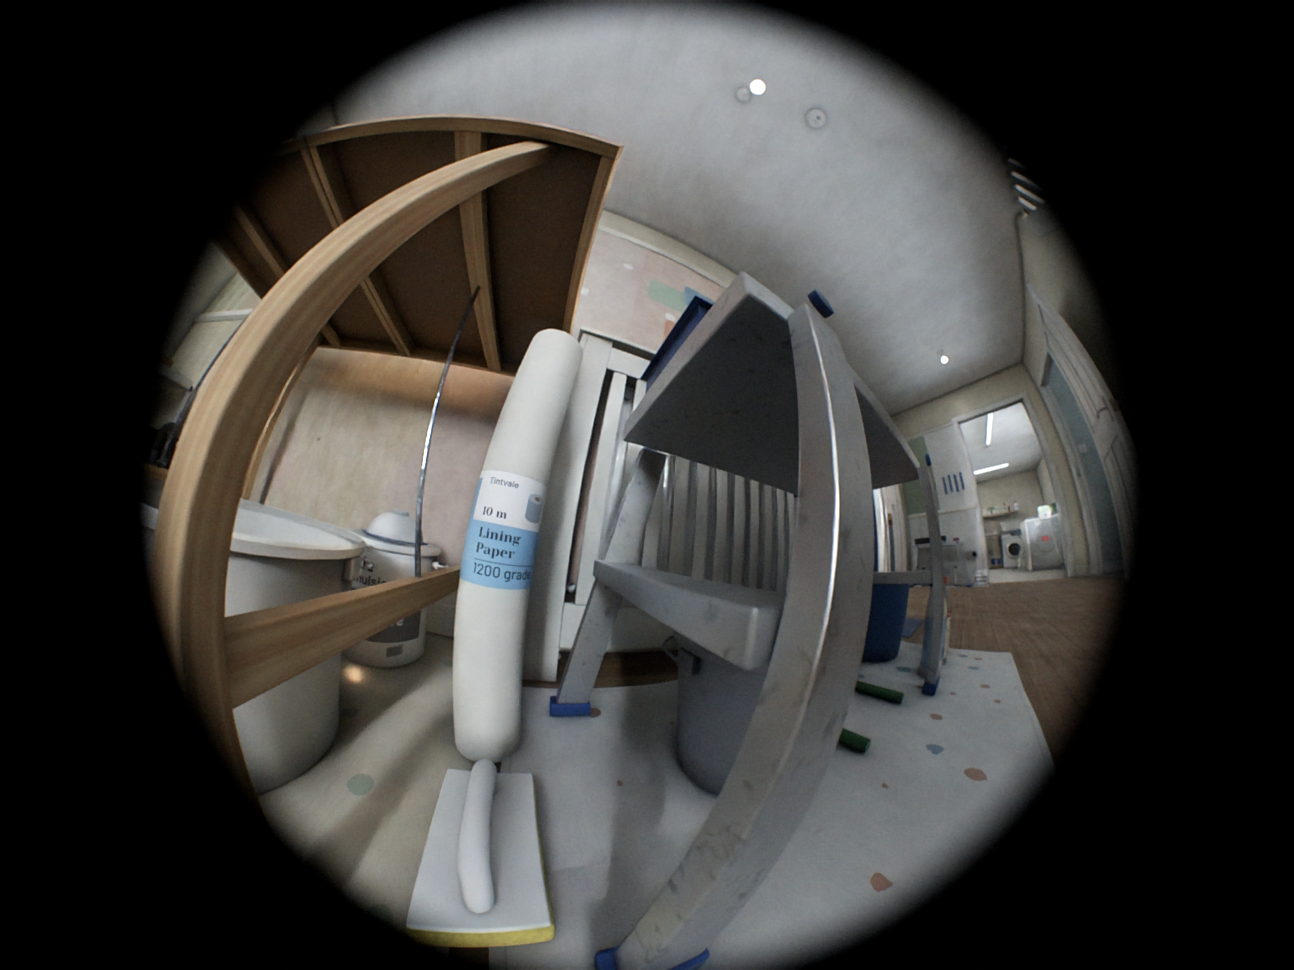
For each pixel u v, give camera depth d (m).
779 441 0.330
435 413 0.259
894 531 2.029
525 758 0.172
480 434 0.565
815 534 0.079
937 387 1.665
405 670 0.243
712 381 0.236
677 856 0.078
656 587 0.148
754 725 0.061
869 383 2.097
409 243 0.209
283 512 0.131
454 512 0.505
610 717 0.290
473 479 0.539
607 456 0.514
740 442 0.355
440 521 0.487
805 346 0.117
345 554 0.124
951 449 1.634
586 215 0.214
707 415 0.300
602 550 0.554
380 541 0.257
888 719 0.193
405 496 0.458
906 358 1.564
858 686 0.300
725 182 0.801
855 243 0.879
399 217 0.053
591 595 0.339
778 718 0.056
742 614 0.079
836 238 0.910
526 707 0.271
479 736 0.156
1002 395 0.977
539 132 0.101
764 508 0.674
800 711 0.051
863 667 0.391
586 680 0.301
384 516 0.298
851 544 0.074
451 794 0.084
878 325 1.403
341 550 0.119
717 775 0.151
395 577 0.266
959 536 1.457
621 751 0.217
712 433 0.342
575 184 0.184
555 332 0.287
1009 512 2.258
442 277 0.297
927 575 0.272
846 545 0.072
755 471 0.456
